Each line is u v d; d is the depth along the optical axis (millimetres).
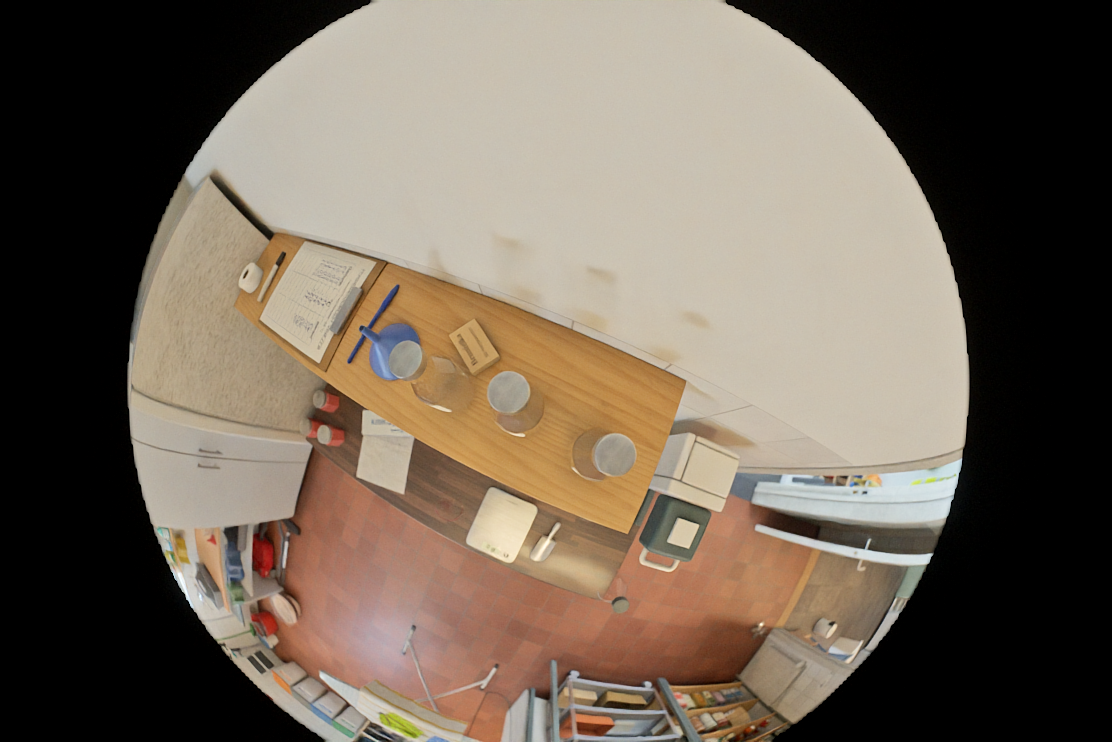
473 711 1334
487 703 1371
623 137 132
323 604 1523
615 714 1003
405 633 1524
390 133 172
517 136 158
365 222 351
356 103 133
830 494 1030
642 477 397
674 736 673
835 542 1383
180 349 309
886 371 152
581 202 202
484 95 126
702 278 220
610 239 230
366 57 82
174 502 431
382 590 1603
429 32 70
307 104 119
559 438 409
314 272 469
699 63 64
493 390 248
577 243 253
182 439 571
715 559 1662
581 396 421
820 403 276
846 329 160
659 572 1658
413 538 1705
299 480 1638
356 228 379
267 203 357
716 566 1649
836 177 73
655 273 245
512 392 247
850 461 356
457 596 1620
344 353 436
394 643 1491
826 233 110
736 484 1773
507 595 1631
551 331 441
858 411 232
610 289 302
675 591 1620
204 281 340
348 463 943
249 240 445
